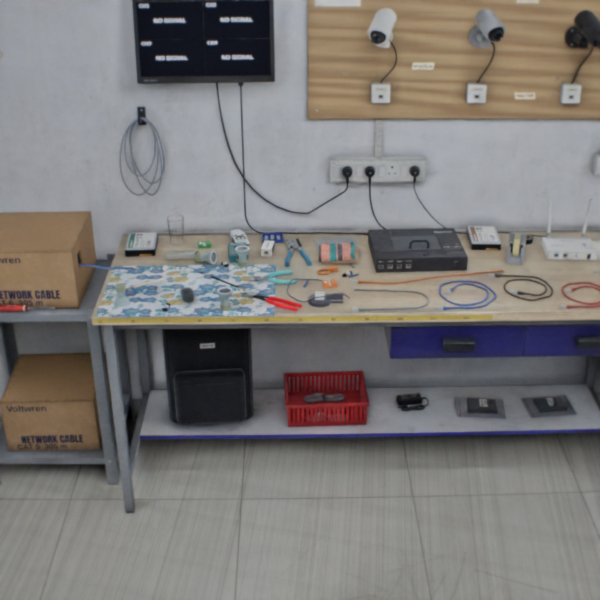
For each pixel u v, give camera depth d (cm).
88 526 314.1
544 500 324.6
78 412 325.4
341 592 286.8
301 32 303.6
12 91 311.1
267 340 356.0
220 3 291.8
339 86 310.1
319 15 299.4
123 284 284.9
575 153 323.4
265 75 300.9
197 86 311.3
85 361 346.8
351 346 357.7
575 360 362.0
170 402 337.1
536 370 363.8
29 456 329.2
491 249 320.5
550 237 322.5
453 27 301.5
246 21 294.1
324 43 303.5
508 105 313.5
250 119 316.7
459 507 322.2
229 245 319.1
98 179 325.8
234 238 325.8
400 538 308.6
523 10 299.1
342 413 336.8
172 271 307.0
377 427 337.9
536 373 364.4
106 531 311.9
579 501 323.7
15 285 301.2
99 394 316.2
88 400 323.7
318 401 352.6
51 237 305.2
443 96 312.0
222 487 332.9
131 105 314.0
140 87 311.2
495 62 306.8
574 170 326.2
